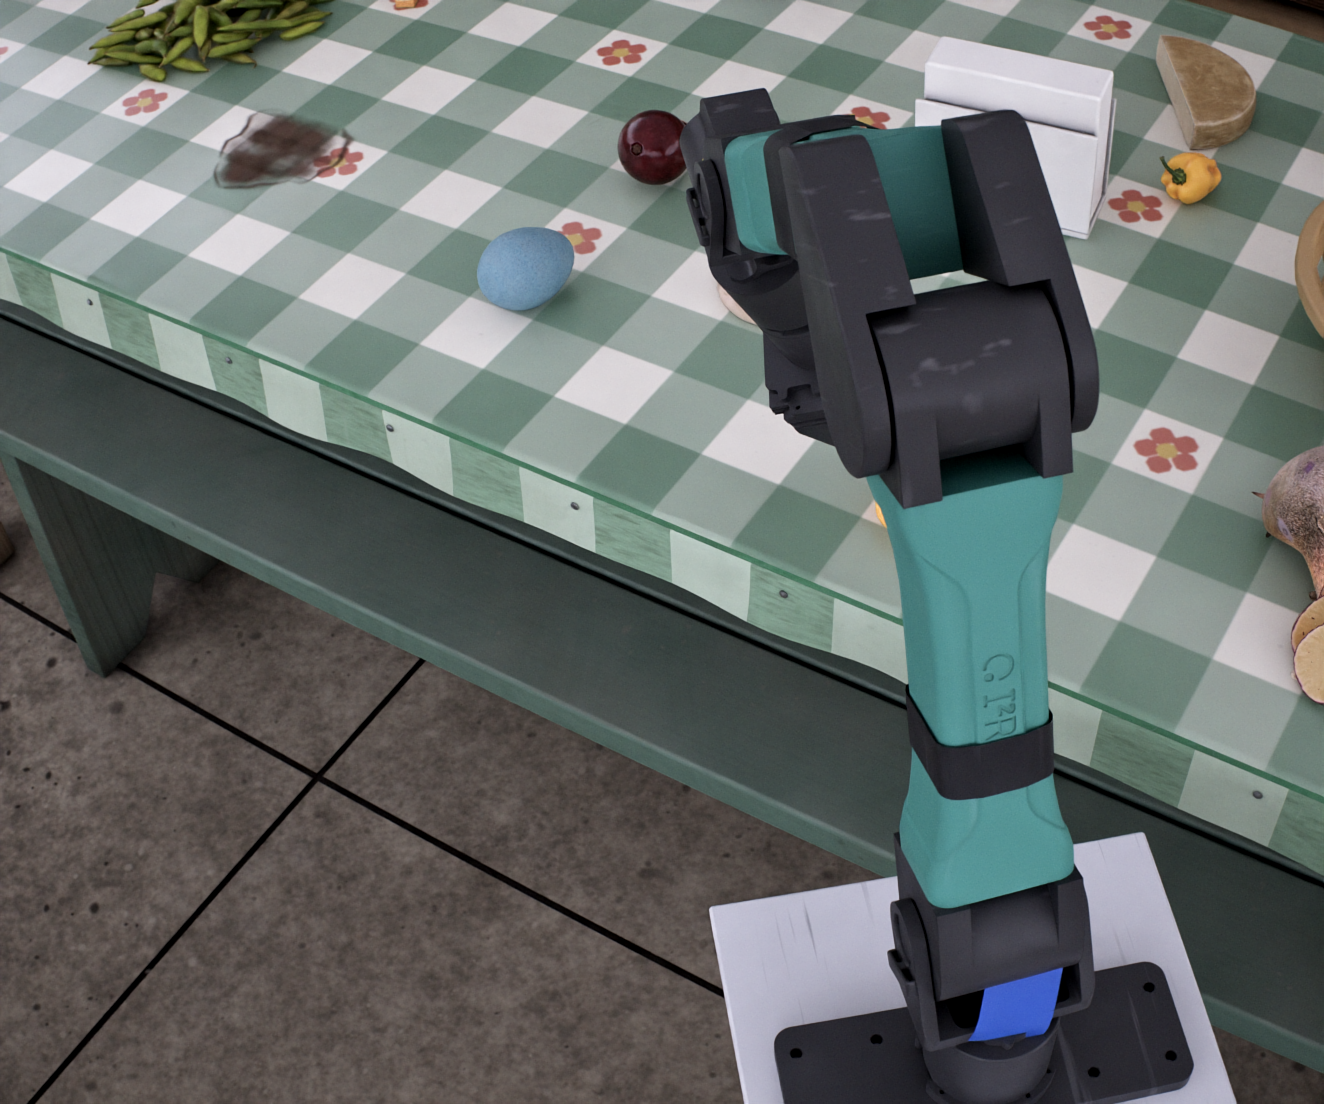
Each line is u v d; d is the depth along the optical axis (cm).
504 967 177.4
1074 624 106.4
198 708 203.0
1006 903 74.7
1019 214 63.0
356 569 155.7
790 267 90.4
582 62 152.4
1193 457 115.2
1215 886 128.1
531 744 196.2
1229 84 140.1
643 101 147.4
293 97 152.3
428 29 158.4
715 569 114.8
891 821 134.4
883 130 69.4
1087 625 106.2
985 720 69.1
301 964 178.9
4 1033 174.5
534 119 146.7
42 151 150.4
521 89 150.1
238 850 188.9
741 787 137.6
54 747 199.9
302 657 206.8
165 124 151.3
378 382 125.4
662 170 135.5
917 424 62.2
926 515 64.3
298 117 150.0
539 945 178.9
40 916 184.2
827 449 117.8
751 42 152.9
